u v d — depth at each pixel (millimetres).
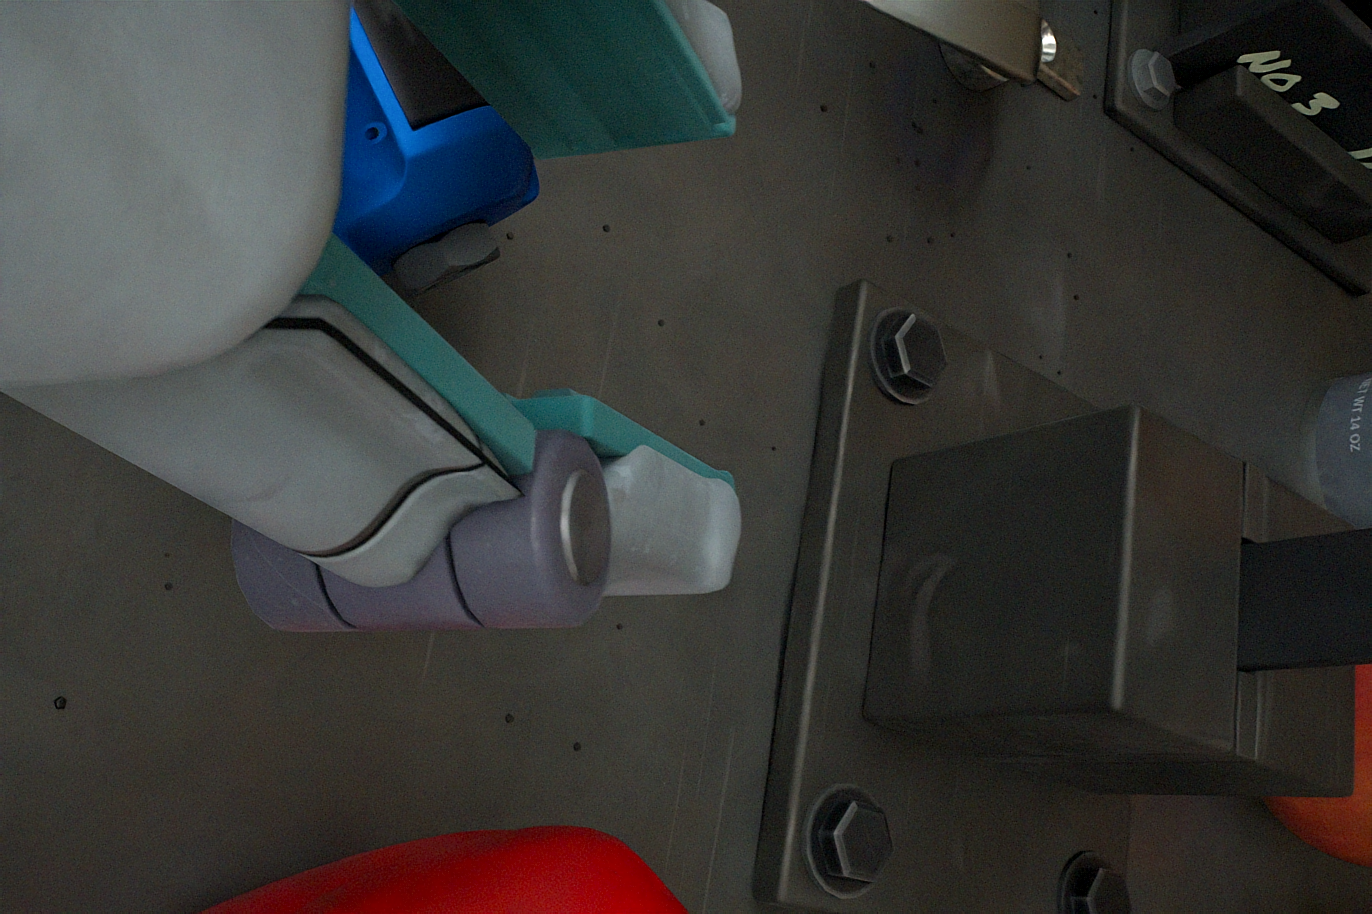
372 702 247
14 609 215
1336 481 437
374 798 245
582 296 289
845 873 284
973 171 372
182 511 233
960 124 372
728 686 295
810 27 344
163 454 79
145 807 222
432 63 222
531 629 269
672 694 286
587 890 196
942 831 311
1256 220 451
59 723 216
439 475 94
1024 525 282
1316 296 470
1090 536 268
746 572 303
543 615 103
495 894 189
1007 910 319
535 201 286
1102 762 302
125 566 226
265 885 213
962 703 280
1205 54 413
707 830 286
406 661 252
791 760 291
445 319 269
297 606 108
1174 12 434
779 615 307
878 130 352
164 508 231
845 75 348
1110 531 265
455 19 136
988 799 322
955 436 335
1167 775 303
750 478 308
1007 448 292
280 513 89
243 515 89
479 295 274
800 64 339
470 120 224
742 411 310
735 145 322
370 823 243
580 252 291
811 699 295
